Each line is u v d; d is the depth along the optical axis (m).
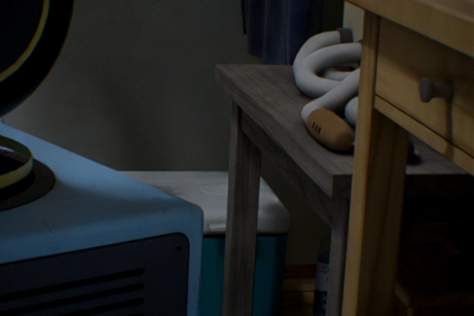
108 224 0.600
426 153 1.484
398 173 1.274
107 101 2.584
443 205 1.441
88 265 0.594
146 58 2.578
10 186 0.644
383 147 1.264
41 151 0.729
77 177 0.676
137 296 0.617
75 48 2.543
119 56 2.566
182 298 0.636
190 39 2.587
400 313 1.853
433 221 1.443
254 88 1.838
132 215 0.612
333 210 1.451
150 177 2.371
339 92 1.661
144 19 2.557
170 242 0.623
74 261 0.588
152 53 2.578
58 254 0.583
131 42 2.564
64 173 0.683
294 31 2.079
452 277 1.579
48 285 0.582
